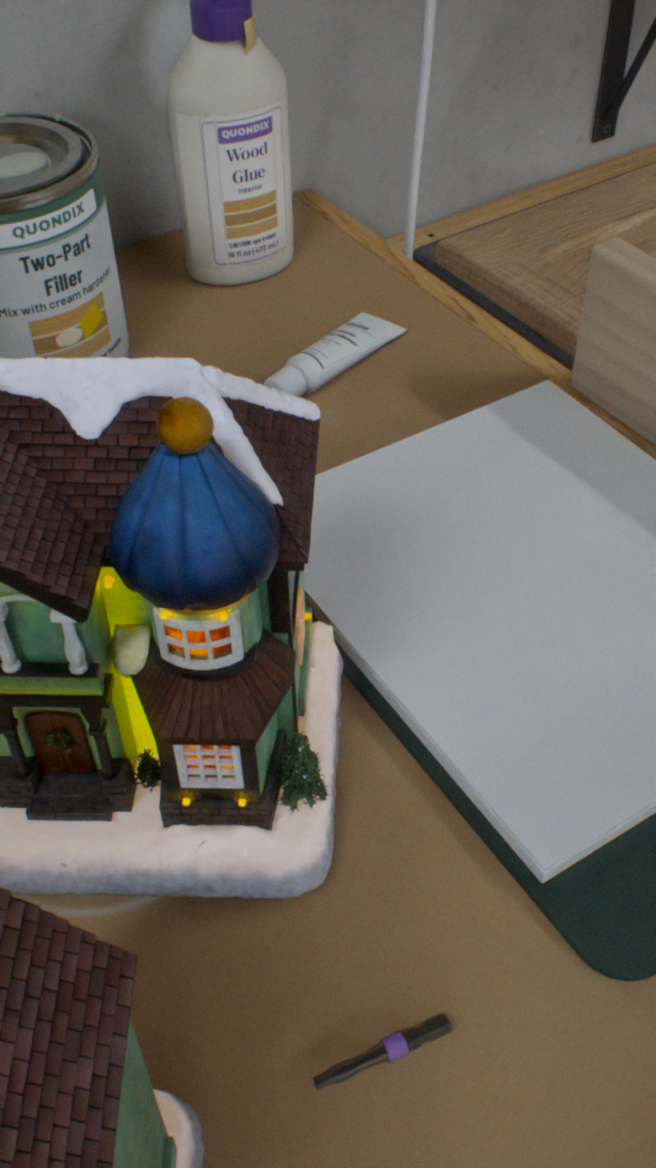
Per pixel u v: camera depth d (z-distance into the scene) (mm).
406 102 847
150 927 421
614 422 640
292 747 414
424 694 482
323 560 539
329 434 631
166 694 375
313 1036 393
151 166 755
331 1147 367
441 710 476
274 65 668
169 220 786
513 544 548
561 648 501
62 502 357
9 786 414
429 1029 387
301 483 380
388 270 755
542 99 924
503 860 438
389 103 838
